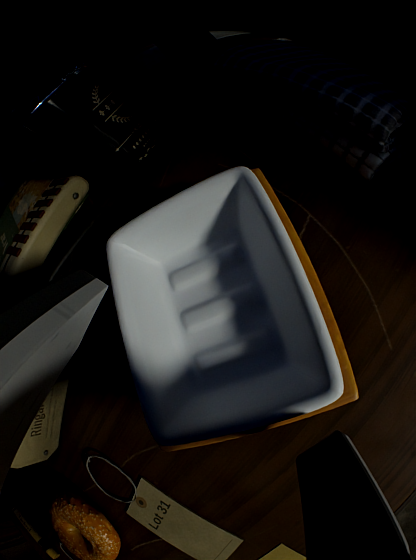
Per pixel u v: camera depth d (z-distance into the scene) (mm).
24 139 229
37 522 218
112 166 143
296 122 117
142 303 123
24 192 207
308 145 137
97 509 171
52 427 180
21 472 223
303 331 95
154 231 121
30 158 284
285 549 127
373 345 122
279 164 144
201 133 165
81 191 140
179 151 171
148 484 160
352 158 109
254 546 134
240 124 155
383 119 65
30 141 246
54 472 198
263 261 112
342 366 95
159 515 156
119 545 161
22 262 123
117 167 146
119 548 161
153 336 122
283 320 110
